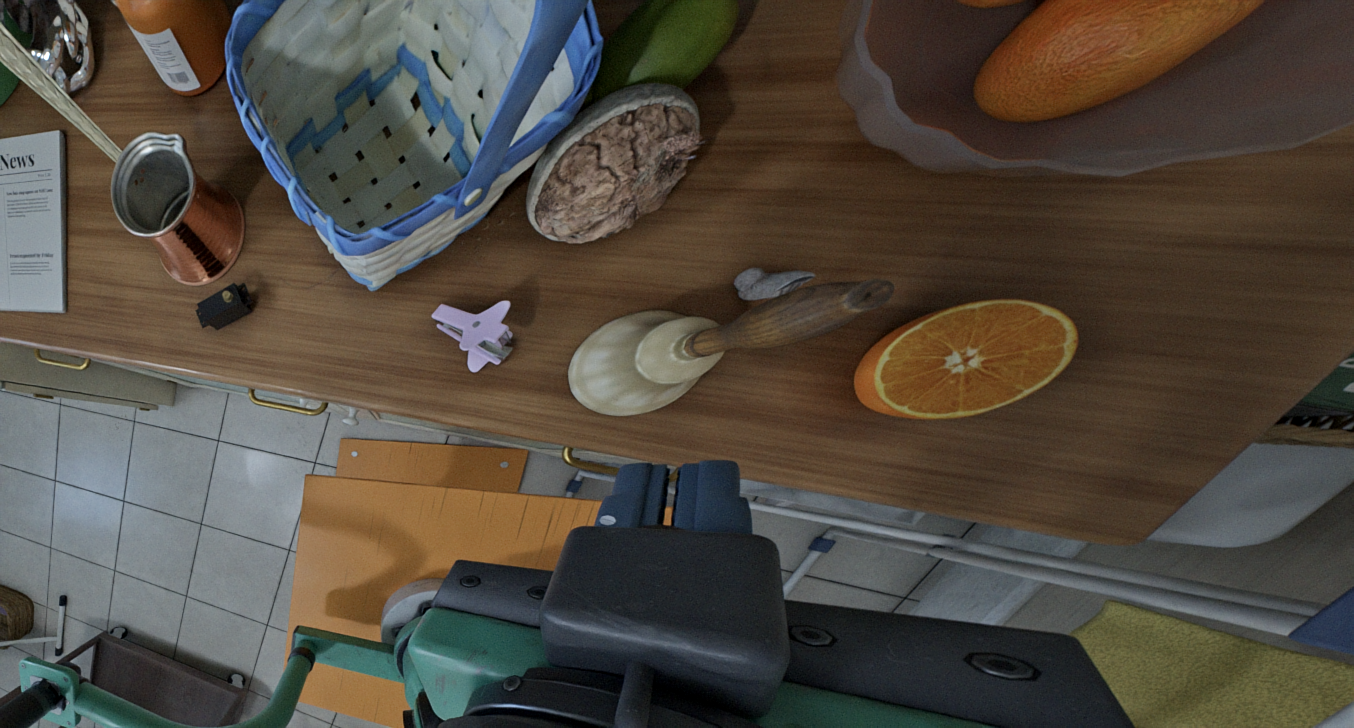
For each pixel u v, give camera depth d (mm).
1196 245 208
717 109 251
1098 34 173
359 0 246
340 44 264
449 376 337
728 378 280
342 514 513
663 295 281
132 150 302
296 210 244
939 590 865
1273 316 206
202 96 347
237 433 1336
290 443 1283
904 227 238
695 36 215
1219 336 212
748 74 244
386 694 556
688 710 55
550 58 141
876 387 238
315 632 484
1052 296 227
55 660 1949
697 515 96
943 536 534
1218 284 209
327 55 268
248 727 327
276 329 375
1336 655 515
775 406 276
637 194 230
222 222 342
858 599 921
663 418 297
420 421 839
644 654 57
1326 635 207
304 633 480
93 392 1019
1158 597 285
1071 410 234
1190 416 221
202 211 319
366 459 1202
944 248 235
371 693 564
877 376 237
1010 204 224
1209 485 550
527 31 213
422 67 275
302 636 479
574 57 194
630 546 68
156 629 1676
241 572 1466
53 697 323
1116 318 222
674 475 386
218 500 1423
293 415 1257
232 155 351
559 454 893
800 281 240
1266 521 542
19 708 300
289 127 298
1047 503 246
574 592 65
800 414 273
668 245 274
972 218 229
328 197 327
